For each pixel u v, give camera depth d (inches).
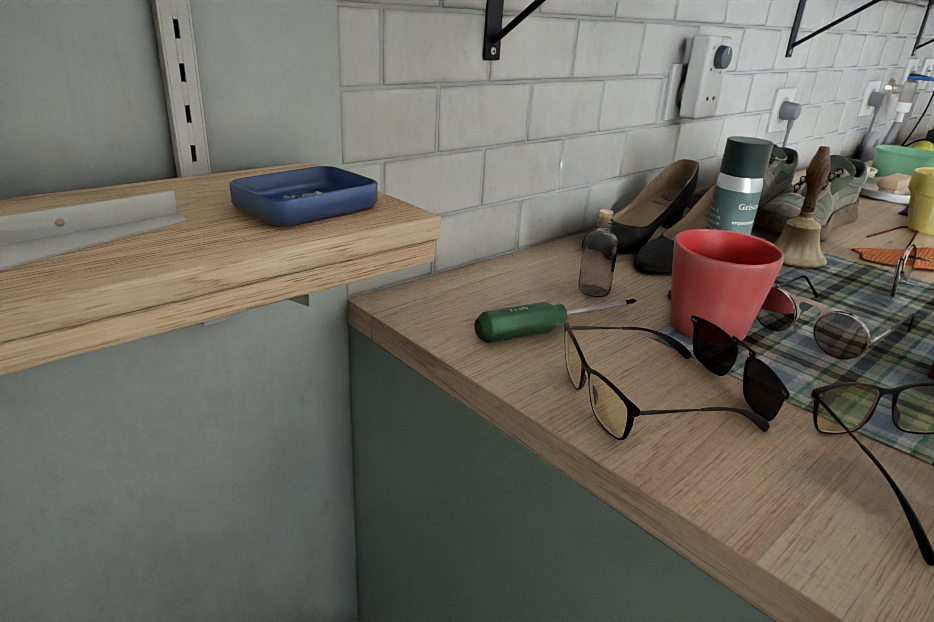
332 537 32.55
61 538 22.71
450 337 24.72
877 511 16.97
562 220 35.84
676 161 38.60
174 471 24.84
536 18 28.94
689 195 37.72
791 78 49.07
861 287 31.73
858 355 23.93
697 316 24.71
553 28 29.88
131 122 19.37
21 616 22.76
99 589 24.50
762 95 46.80
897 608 14.13
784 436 19.87
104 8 17.86
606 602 19.59
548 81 31.06
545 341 24.82
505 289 29.28
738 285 23.33
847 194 40.82
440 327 25.45
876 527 16.42
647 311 27.88
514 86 29.56
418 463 26.38
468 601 26.16
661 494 17.14
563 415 20.29
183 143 20.13
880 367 24.22
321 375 28.12
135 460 23.55
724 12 39.29
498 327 24.02
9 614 22.43
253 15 20.64
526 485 21.15
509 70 28.96
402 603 31.24
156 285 13.18
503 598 24.05
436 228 17.97
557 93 31.71
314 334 27.03
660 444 19.16
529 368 22.87
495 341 24.48
